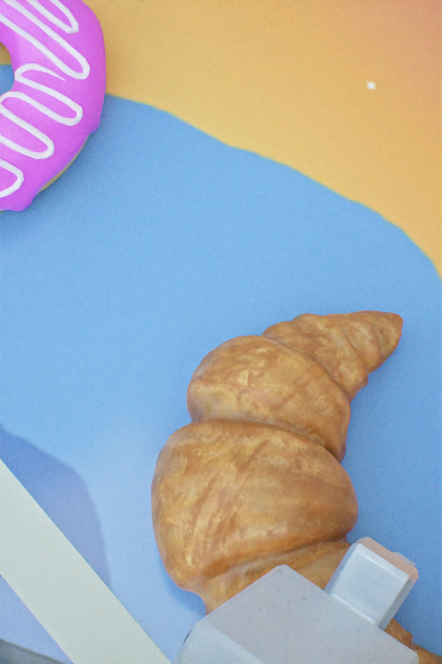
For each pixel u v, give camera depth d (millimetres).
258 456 412
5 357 475
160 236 490
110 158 499
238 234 491
